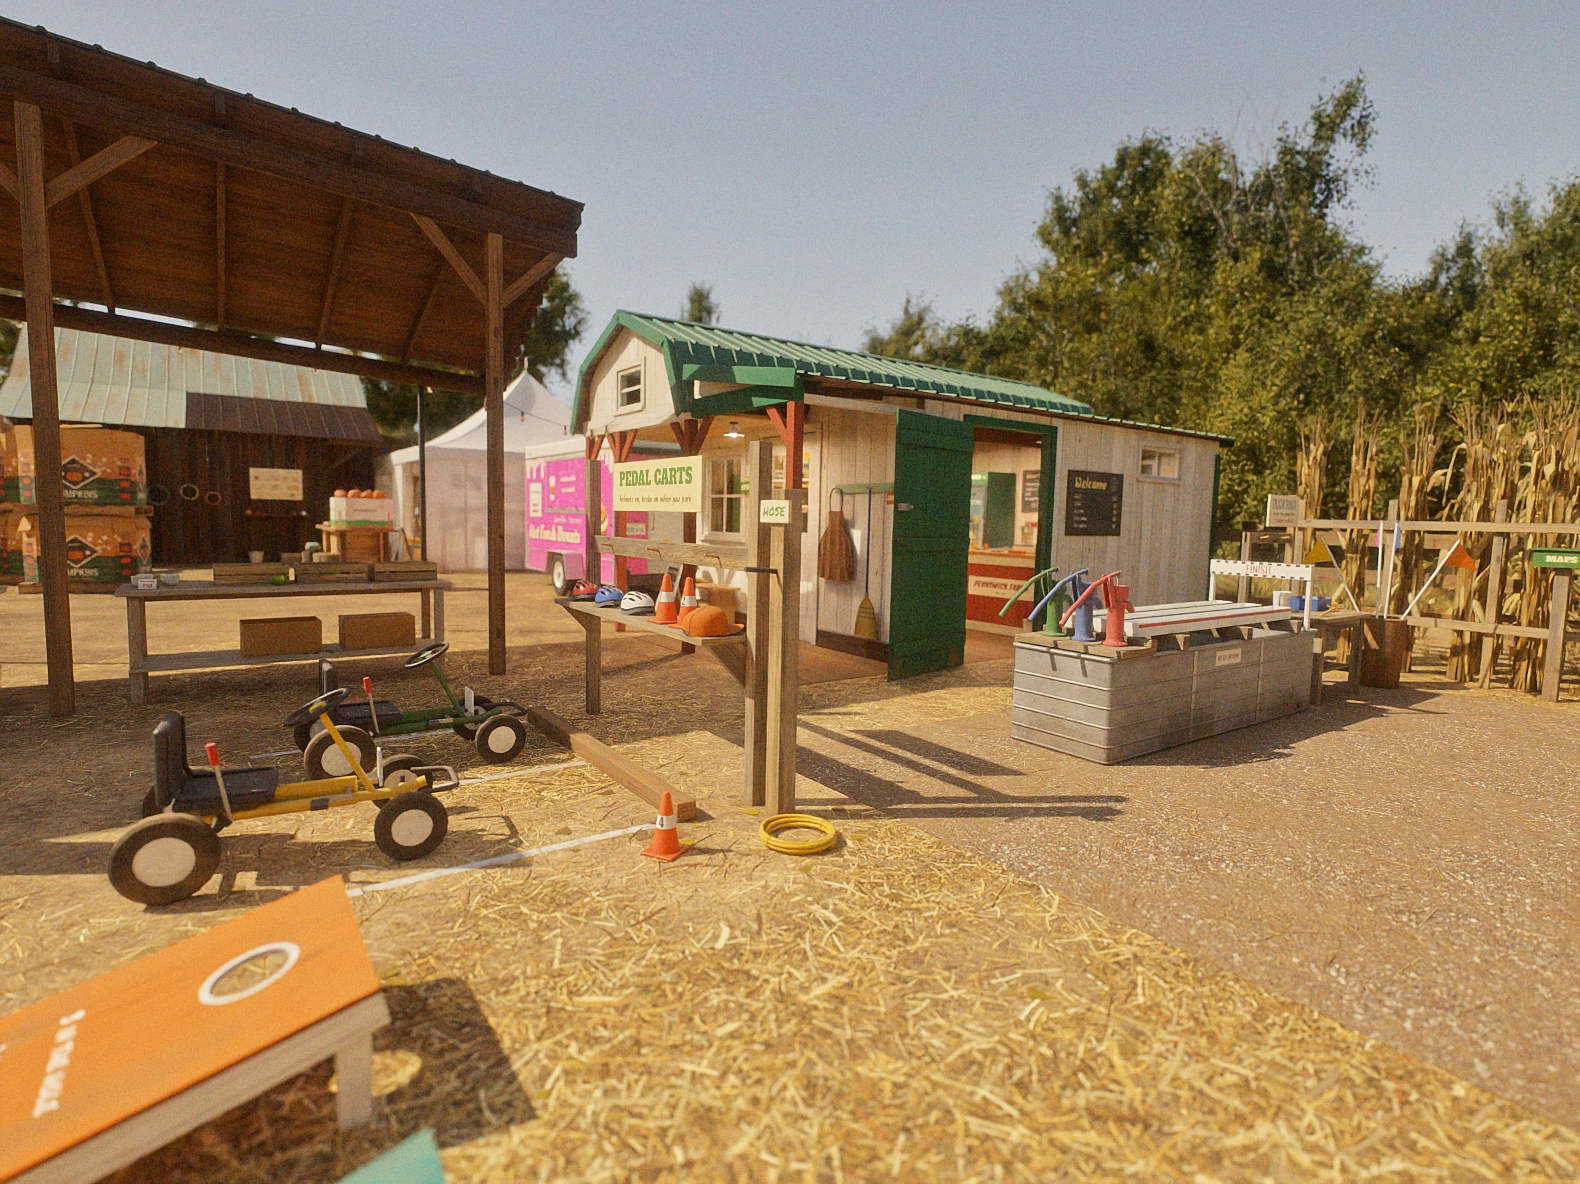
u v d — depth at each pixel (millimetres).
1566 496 6205
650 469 4095
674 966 2215
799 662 6830
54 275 6214
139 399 16217
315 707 2859
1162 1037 1958
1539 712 5590
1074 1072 1826
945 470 6406
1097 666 4134
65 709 4622
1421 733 4935
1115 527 8092
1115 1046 1920
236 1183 1475
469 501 15679
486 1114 1657
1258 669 5015
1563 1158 1608
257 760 3905
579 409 8824
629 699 5358
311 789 2926
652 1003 2045
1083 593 4082
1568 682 6273
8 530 11456
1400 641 6261
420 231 6135
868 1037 1932
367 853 2889
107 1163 1368
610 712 4999
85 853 2835
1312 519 7585
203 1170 1502
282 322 7152
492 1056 1833
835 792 3644
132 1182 1472
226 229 5899
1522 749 4624
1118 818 3394
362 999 1590
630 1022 1967
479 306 7213
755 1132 1626
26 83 4317
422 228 5544
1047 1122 1672
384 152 5323
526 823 3199
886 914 2533
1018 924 2490
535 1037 1903
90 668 5939
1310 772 4095
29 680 5502
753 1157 1563
